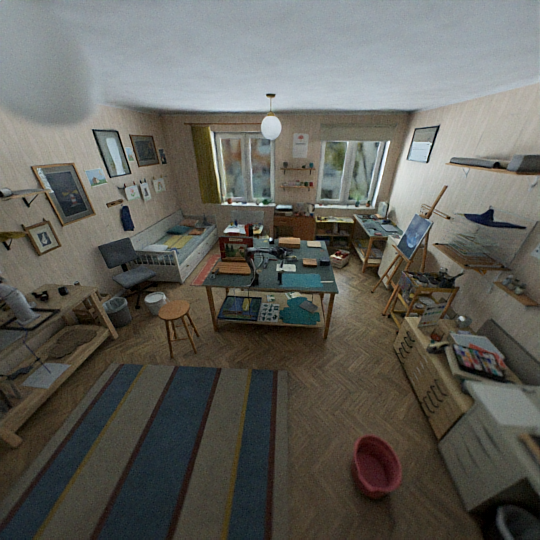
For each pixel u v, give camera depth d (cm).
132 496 148.0
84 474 157.7
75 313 272.3
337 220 467.7
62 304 207.2
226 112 403.5
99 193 297.7
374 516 140.9
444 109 291.8
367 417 191.6
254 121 410.5
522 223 185.6
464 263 202.0
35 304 206.7
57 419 189.4
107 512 141.6
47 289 228.1
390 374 227.1
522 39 114.8
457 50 128.8
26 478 155.7
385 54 135.0
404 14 92.8
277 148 430.3
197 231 466.9
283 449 170.9
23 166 213.2
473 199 237.5
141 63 152.2
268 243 333.5
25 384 195.9
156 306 295.6
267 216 503.5
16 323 185.4
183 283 370.5
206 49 128.7
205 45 123.4
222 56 139.2
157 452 169.0
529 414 126.5
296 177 454.6
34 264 226.3
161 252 339.4
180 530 135.1
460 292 249.4
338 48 126.7
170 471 159.2
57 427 184.1
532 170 170.1
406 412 195.4
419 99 275.3
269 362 239.1
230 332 276.5
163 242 416.8
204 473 158.4
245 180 483.6
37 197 226.1
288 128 411.5
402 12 91.4
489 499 128.6
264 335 272.4
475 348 185.9
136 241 366.1
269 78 186.9
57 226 246.6
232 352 250.2
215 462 163.8
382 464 161.2
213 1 84.7
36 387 193.6
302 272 259.5
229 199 490.1
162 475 157.3
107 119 304.7
